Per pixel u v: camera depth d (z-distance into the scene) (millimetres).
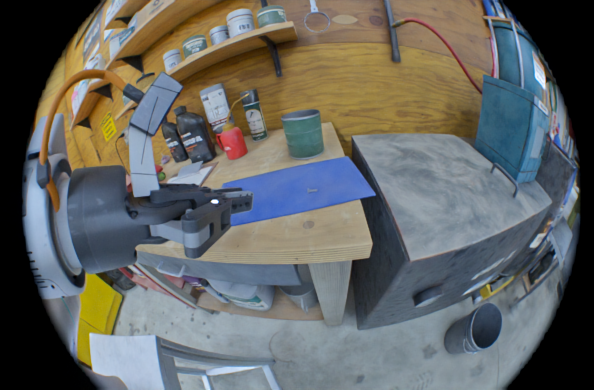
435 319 641
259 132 619
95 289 576
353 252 237
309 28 450
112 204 57
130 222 67
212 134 752
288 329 818
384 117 667
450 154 418
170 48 439
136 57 389
